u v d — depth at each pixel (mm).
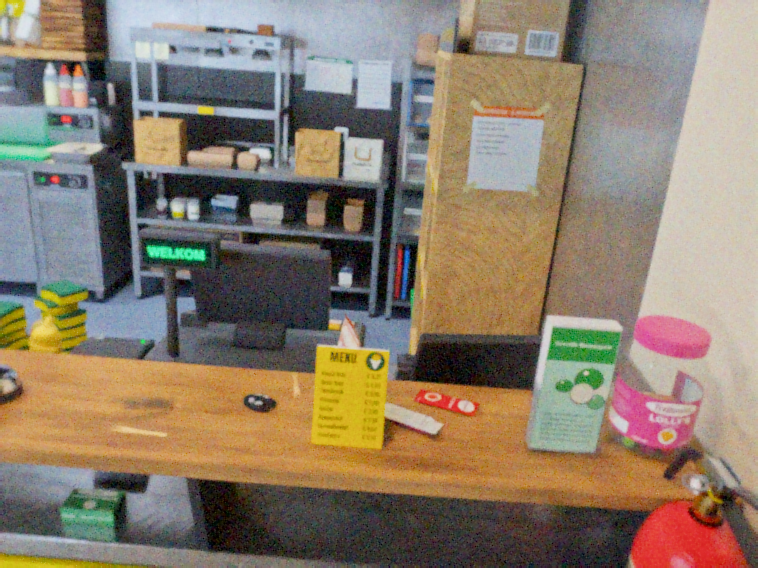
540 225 2041
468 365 1224
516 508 1137
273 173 3872
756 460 900
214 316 1298
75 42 3933
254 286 1245
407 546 1070
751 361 932
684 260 1168
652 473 960
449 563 1042
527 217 2032
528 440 996
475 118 1926
